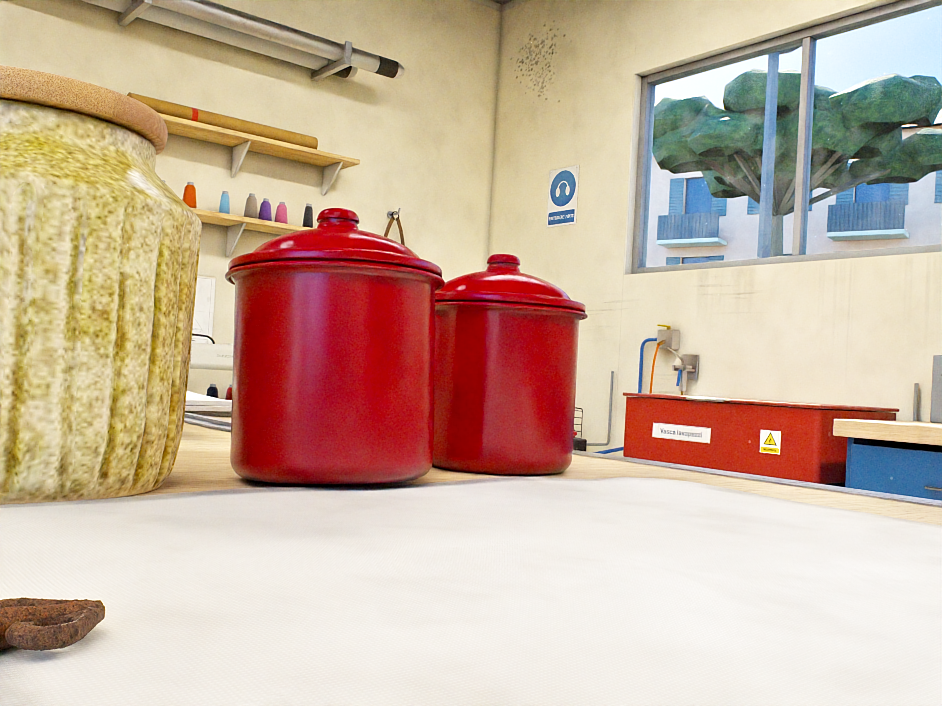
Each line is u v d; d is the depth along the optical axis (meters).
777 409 2.739
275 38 3.641
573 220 4.213
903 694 0.170
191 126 3.505
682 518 0.378
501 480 0.461
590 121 4.169
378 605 0.211
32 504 0.322
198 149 3.713
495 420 0.516
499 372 0.516
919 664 0.189
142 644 0.171
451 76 4.531
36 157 0.331
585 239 4.149
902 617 0.226
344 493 0.394
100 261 0.337
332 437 0.397
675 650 0.189
